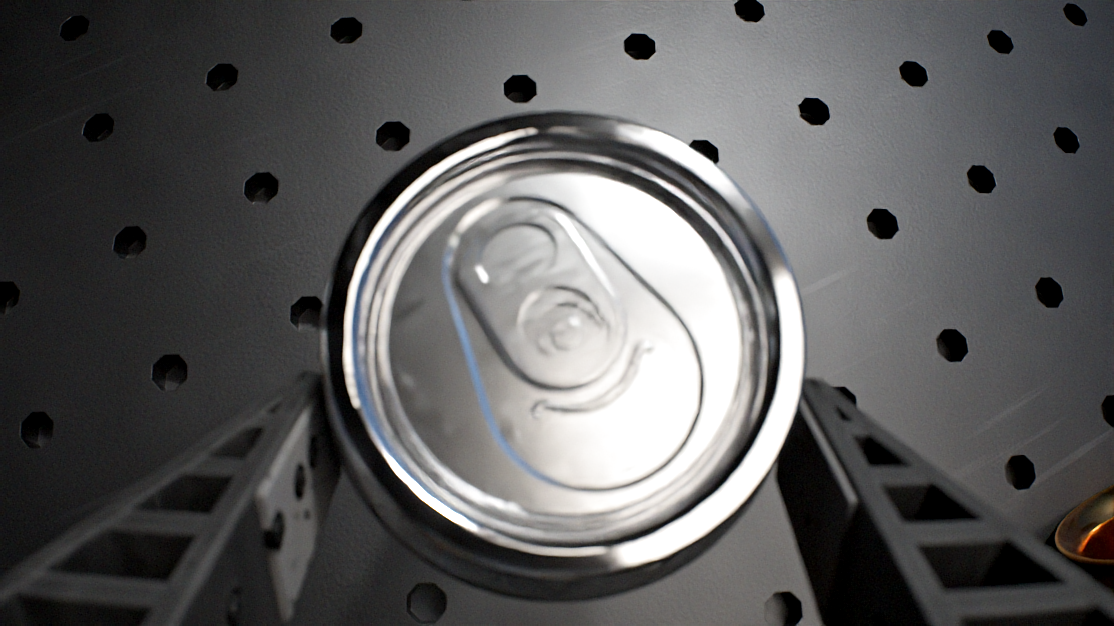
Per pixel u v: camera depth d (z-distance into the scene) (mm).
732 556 263
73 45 303
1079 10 347
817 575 102
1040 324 296
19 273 274
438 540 94
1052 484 277
